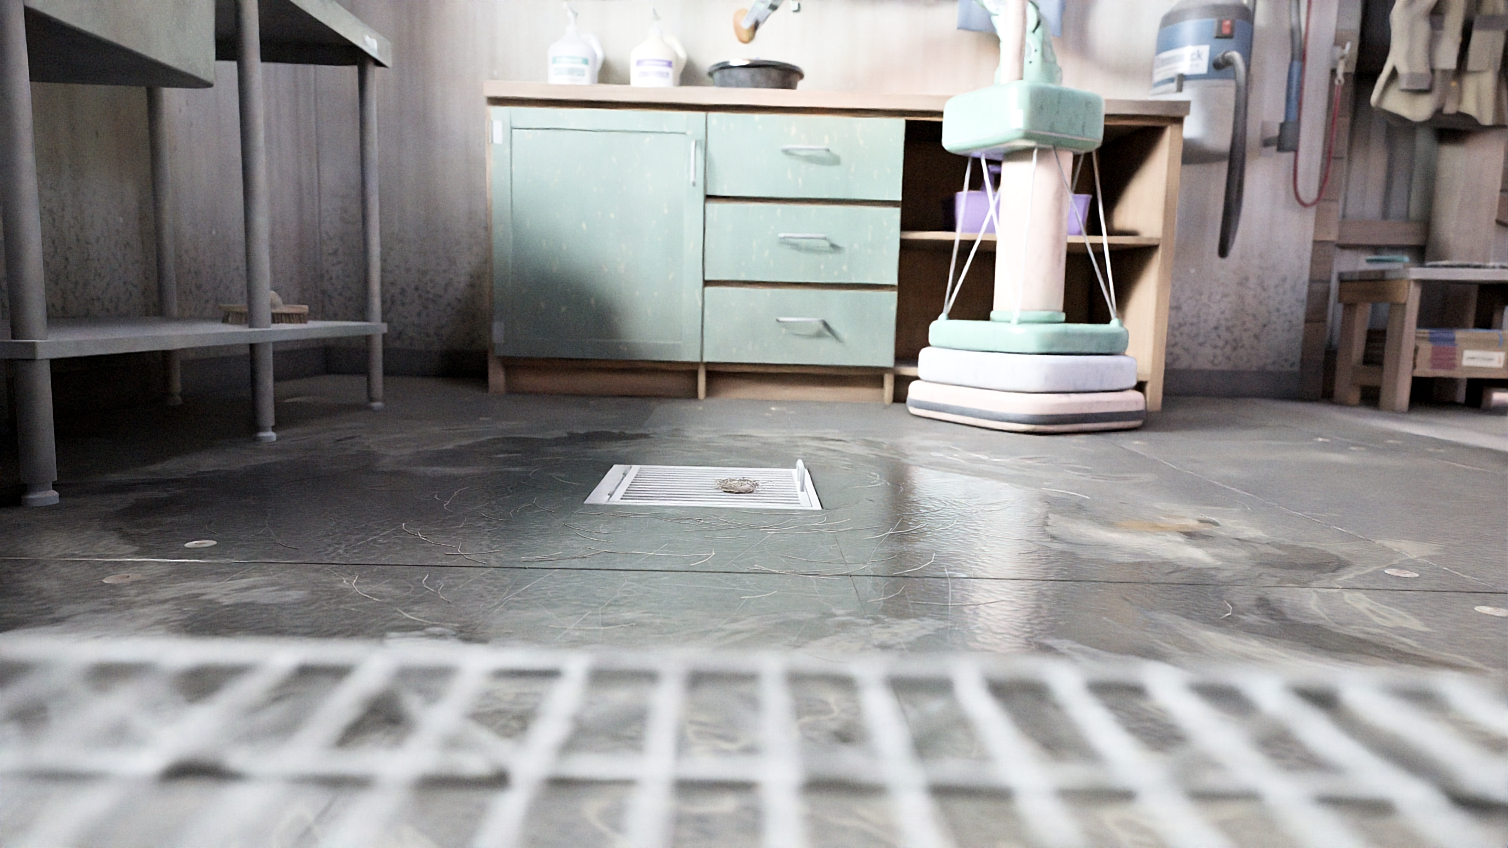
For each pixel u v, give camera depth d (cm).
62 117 217.1
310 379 328.8
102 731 65.5
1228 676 22.0
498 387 295.0
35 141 209.2
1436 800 22.3
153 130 239.2
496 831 14.8
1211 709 73.7
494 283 288.7
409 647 82.0
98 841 52.7
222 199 281.9
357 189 344.2
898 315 349.4
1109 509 147.2
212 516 127.5
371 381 247.0
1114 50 340.5
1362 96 365.1
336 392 288.6
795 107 285.7
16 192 126.1
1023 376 233.4
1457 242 354.3
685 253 288.0
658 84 321.1
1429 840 56.4
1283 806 16.6
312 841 52.9
